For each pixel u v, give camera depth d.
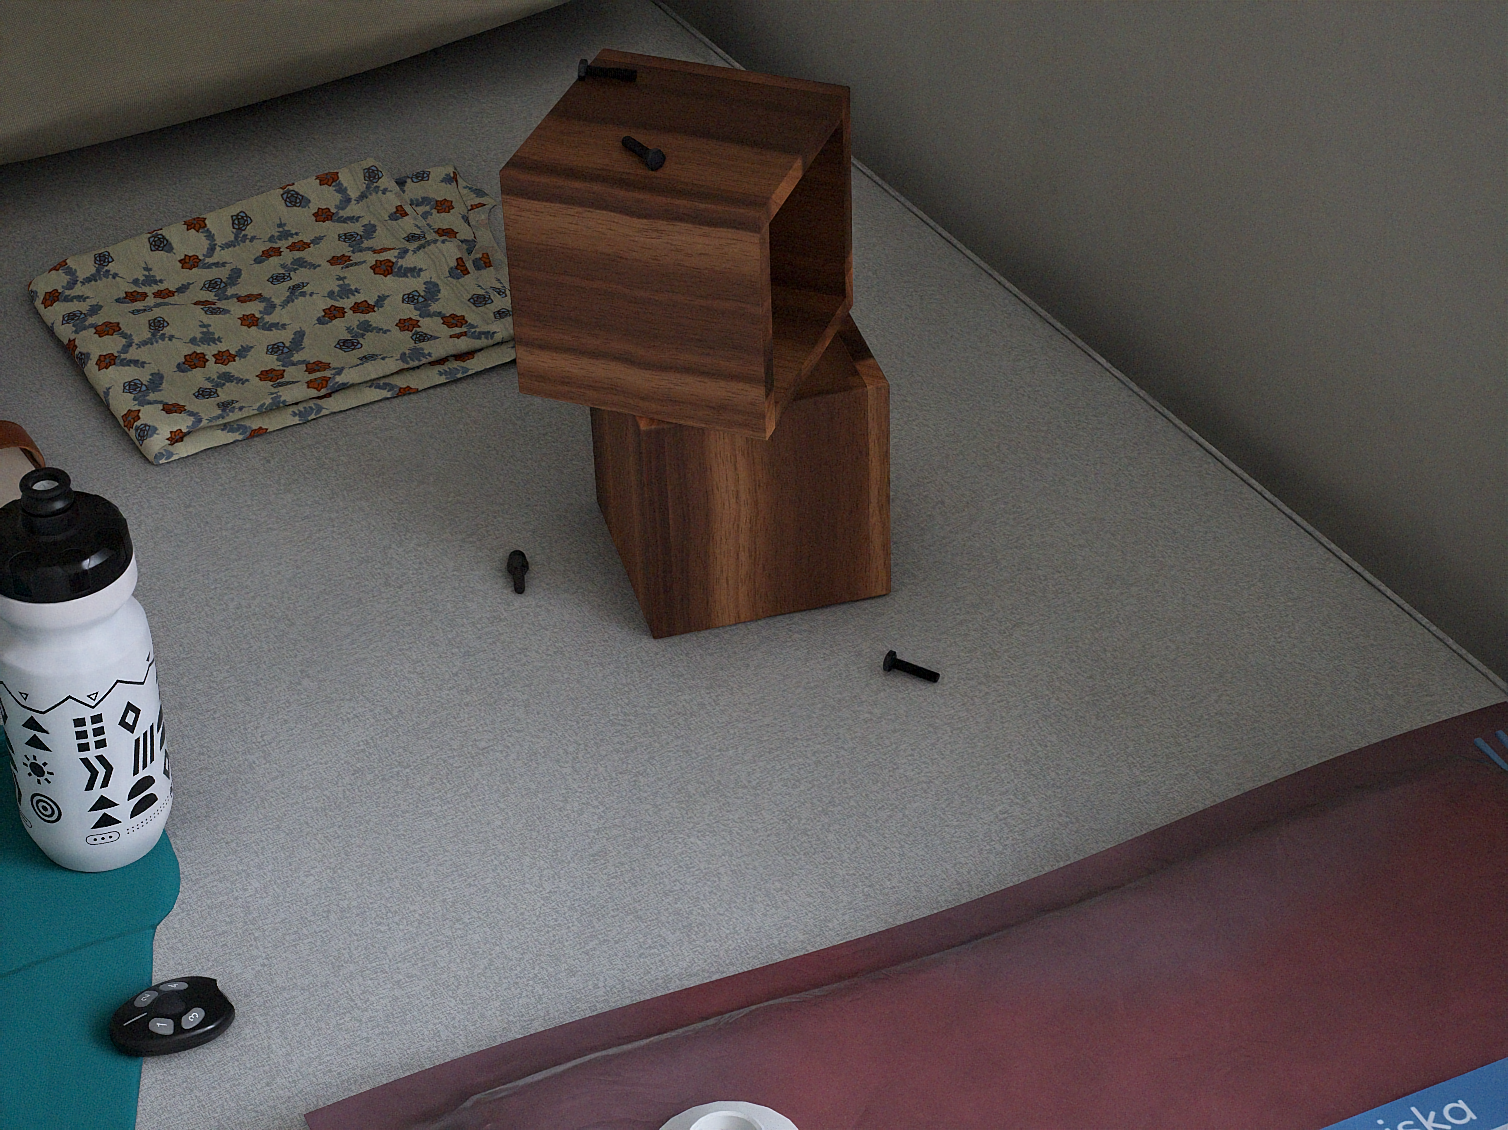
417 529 1.755
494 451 1.816
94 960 1.495
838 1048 1.348
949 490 1.777
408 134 2.104
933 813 1.565
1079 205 1.978
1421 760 1.527
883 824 1.559
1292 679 1.642
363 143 2.096
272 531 1.758
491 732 1.619
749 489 1.636
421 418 1.843
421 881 1.532
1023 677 1.646
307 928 1.509
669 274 1.544
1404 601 1.705
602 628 1.685
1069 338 1.916
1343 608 1.692
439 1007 1.467
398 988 1.476
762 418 1.576
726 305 1.543
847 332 1.659
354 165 2.022
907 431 1.824
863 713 1.628
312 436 1.828
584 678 1.653
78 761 1.490
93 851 1.524
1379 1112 1.306
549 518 1.763
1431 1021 1.349
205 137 2.109
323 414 1.842
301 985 1.479
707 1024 1.370
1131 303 1.963
